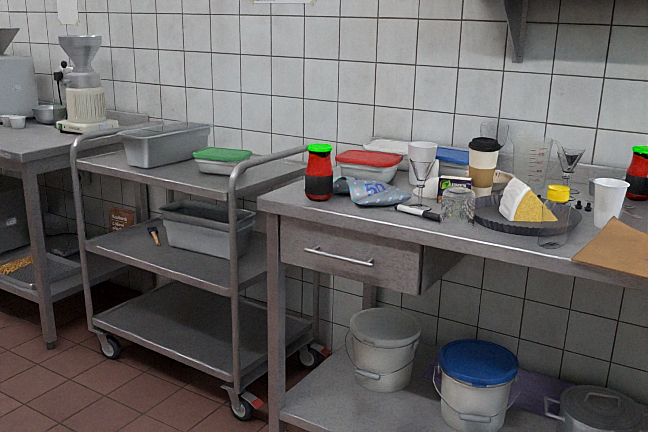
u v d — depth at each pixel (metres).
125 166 2.306
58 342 2.714
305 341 2.502
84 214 3.297
